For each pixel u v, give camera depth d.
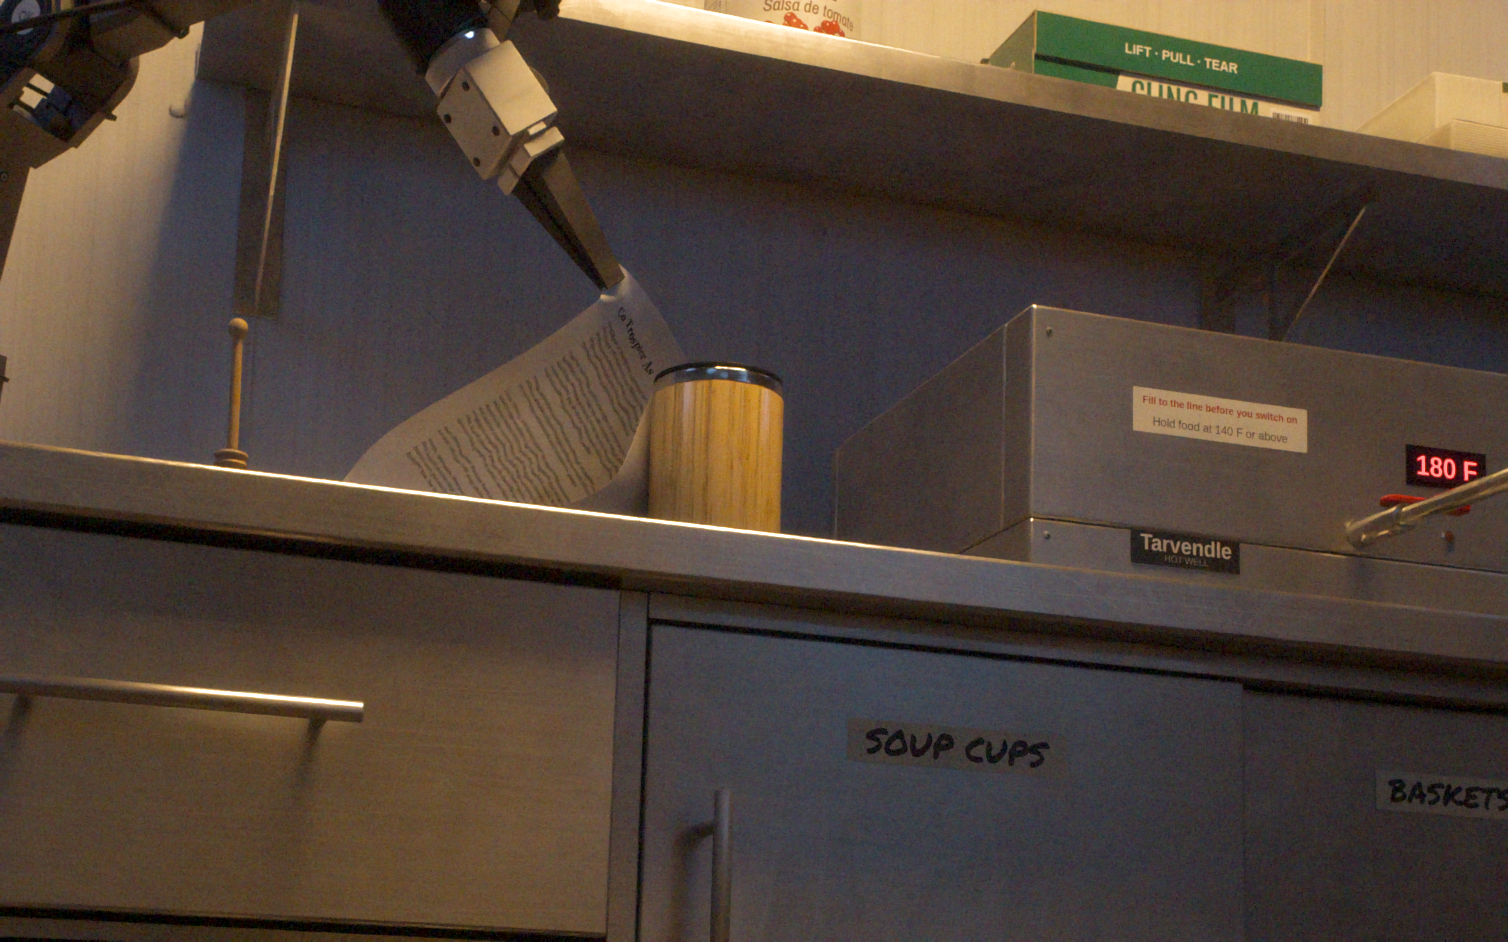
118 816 1.093
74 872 1.083
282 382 1.919
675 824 1.216
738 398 1.277
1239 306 2.260
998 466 1.490
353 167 1.970
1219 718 1.341
